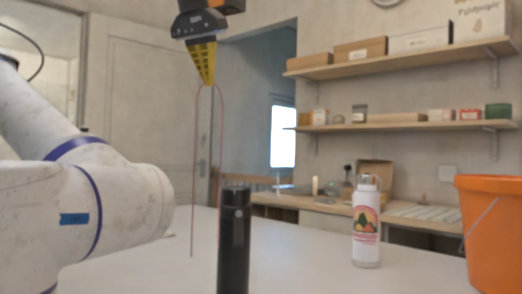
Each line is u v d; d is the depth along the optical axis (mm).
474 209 855
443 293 845
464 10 1589
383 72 2064
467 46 1548
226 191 738
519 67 1620
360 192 1030
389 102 2031
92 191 540
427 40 1682
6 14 3768
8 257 430
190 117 2901
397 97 2001
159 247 1164
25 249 444
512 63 1639
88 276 883
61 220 485
